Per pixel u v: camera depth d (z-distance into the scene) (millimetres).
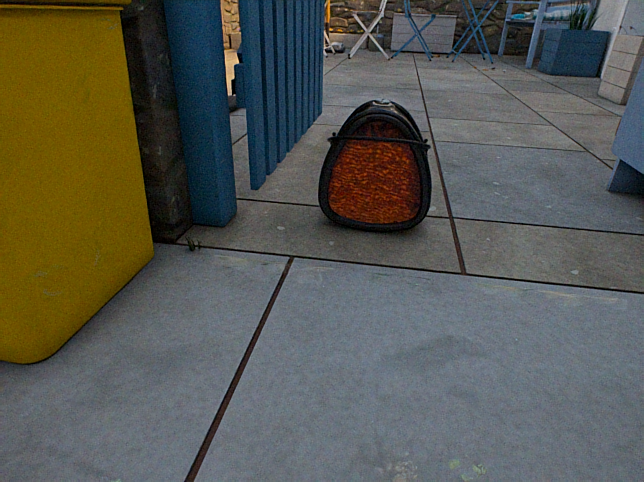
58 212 578
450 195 1200
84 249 639
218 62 848
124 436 496
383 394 564
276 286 779
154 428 507
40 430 499
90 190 636
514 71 4105
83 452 477
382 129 870
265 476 459
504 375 602
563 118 2203
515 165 1467
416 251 909
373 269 839
